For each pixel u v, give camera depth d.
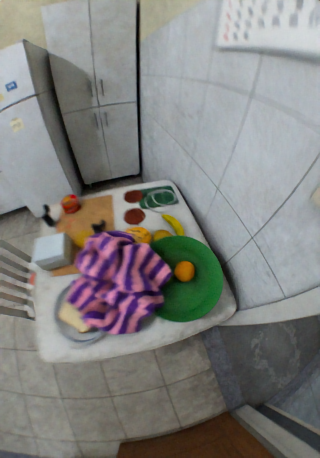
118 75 0.866
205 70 0.313
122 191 0.721
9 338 0.736
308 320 0.889
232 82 0.255
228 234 0.471
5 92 0.461
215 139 0.408
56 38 0.440
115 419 0.522
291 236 0.245
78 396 0.597
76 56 0.624
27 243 1.288
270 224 0.297
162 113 0.736
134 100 1.089
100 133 1.253
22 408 0.398
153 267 0.450
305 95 0.123
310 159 0.168
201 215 0.629
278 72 0.142
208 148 0.457
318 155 0.151
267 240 0.314
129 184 1.830
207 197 0.550
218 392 0.657
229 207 0.437
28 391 0.513
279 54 0.115
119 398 0.634
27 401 0.454
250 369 0.736
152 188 0.735
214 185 0.486
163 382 0.726
